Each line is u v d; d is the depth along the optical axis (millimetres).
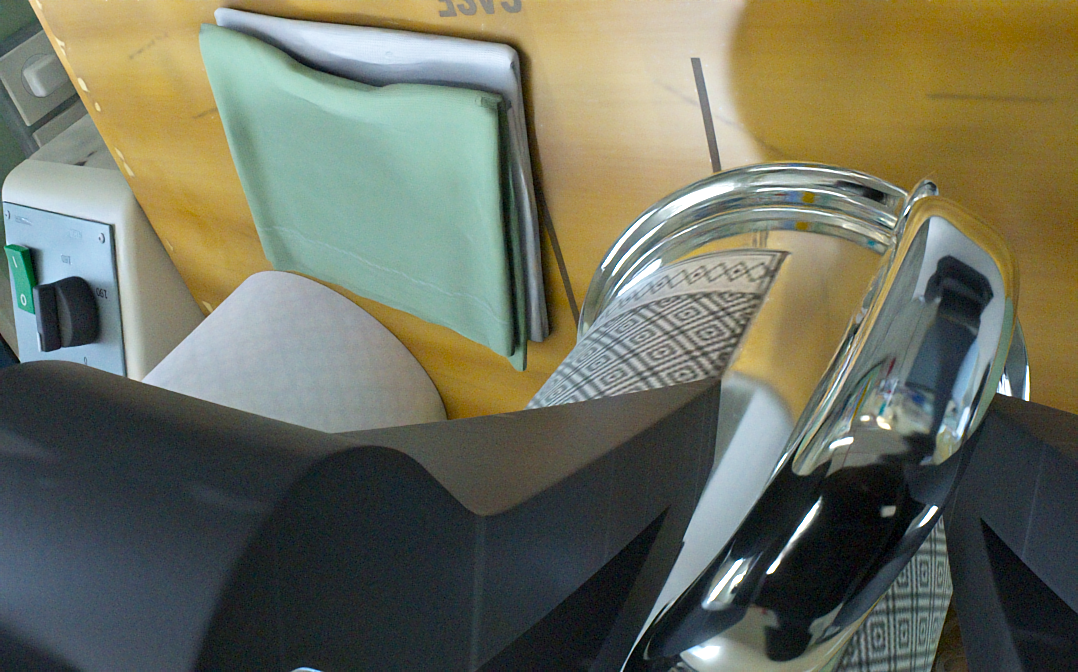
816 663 51
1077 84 137
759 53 193
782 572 53
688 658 58
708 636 56
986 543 52
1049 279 162
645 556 66
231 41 295
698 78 208
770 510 55
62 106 1006
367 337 365
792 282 123
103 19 371
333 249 331
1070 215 151
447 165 265
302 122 298
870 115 181
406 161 275
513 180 255
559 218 269
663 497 68
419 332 356
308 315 369
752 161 211
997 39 147
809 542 52
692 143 221
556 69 237
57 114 1002
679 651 59
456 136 254
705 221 156
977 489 56
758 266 131
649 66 217
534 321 291
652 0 205
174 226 442
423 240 293
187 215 425
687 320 124
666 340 121
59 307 472
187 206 420
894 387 52
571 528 50
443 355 355
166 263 470
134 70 379
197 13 326
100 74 400
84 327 469
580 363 132
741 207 151
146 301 461
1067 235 154
